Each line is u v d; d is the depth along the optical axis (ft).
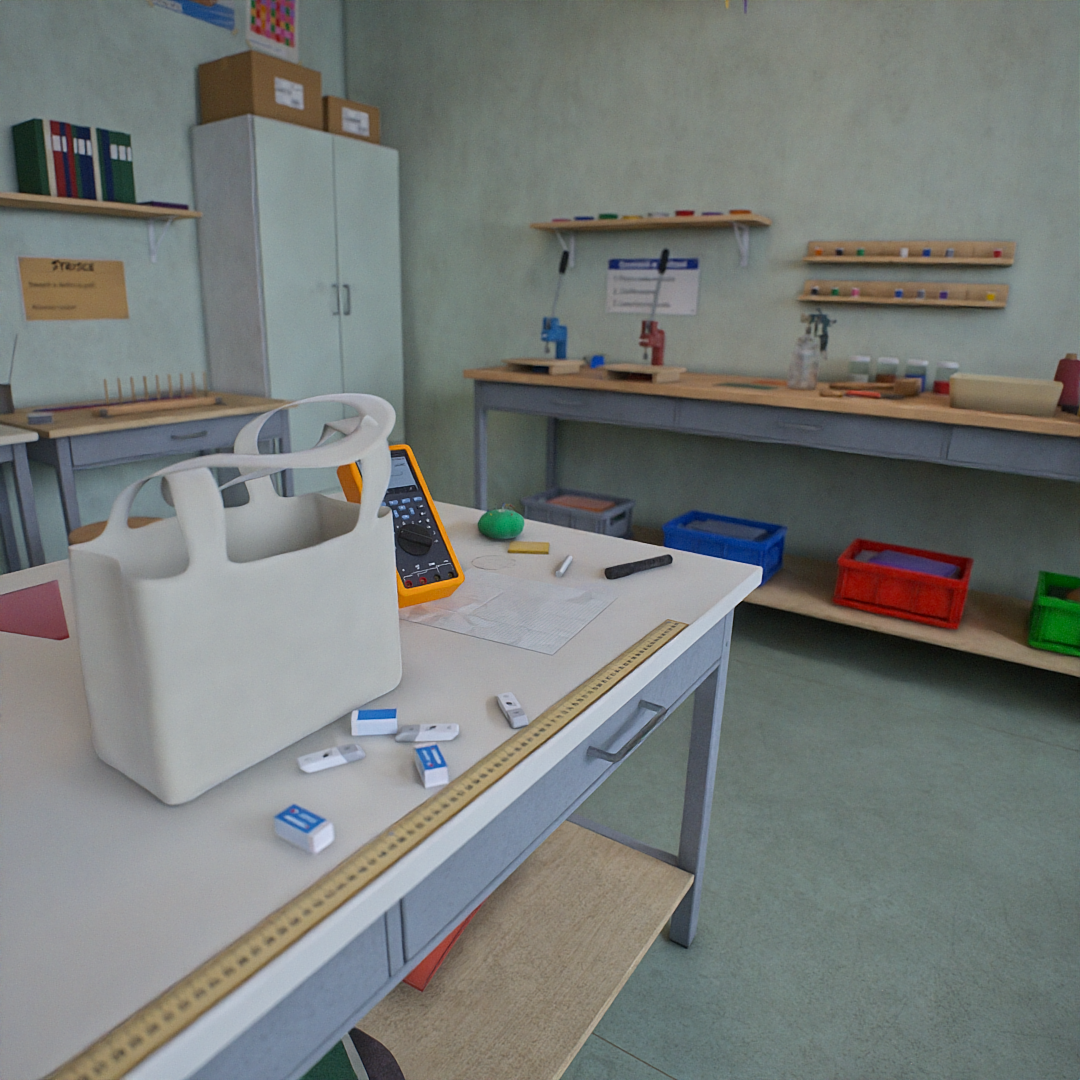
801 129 8.807
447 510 4.817
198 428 9.094
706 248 9.799
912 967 4.353
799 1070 3.721
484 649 2.863
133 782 1.988
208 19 10.230
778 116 8.911
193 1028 1.296
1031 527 8.477
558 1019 3.369
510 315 11.730
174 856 1.722
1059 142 7.450
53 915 1.525
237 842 1.780
